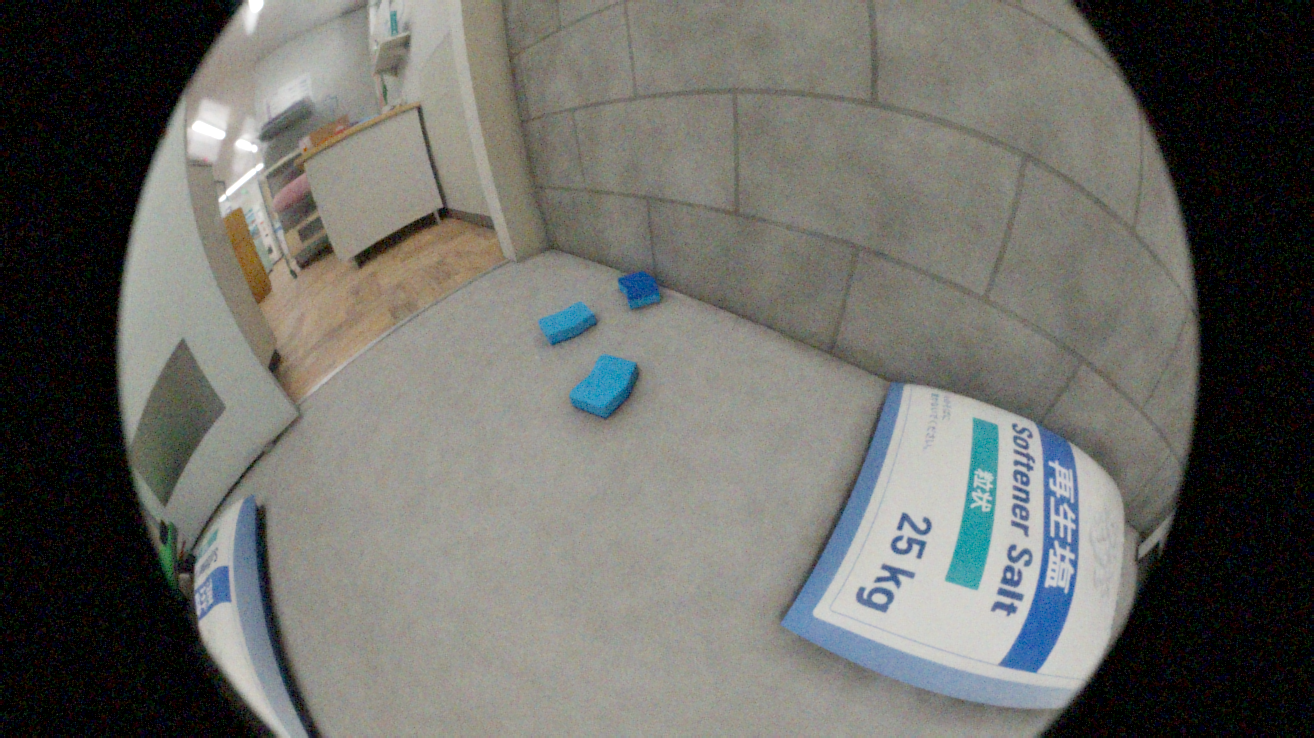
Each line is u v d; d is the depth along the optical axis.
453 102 0.926
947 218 0.290
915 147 0.272
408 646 0.218
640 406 0.497
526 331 0.668
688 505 0.374
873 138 0.304
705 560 0.321
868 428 0.419
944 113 0.219
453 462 0.436
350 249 1.222
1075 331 0.191
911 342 0.414
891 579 0.196
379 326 0.783
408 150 1.246
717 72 0.379
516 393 0.537
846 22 0.222
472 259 1.033
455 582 0.298
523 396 0.531
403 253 1.295
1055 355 0.229
